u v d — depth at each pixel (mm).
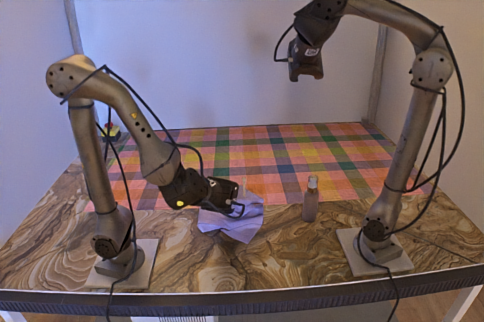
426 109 495
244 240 772
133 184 1020
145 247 745
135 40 1224
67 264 704
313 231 794
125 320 1234
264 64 1300
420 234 755
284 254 727
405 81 1111
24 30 868
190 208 899
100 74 467
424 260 677
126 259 669
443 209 838
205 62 1286
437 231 759
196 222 843
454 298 1468
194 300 622
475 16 708
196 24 1205
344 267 680
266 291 638
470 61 751
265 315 1253
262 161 1131
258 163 1119
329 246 743
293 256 720
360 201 897
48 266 696
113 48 1234
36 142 944
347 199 908
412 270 654
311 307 633
